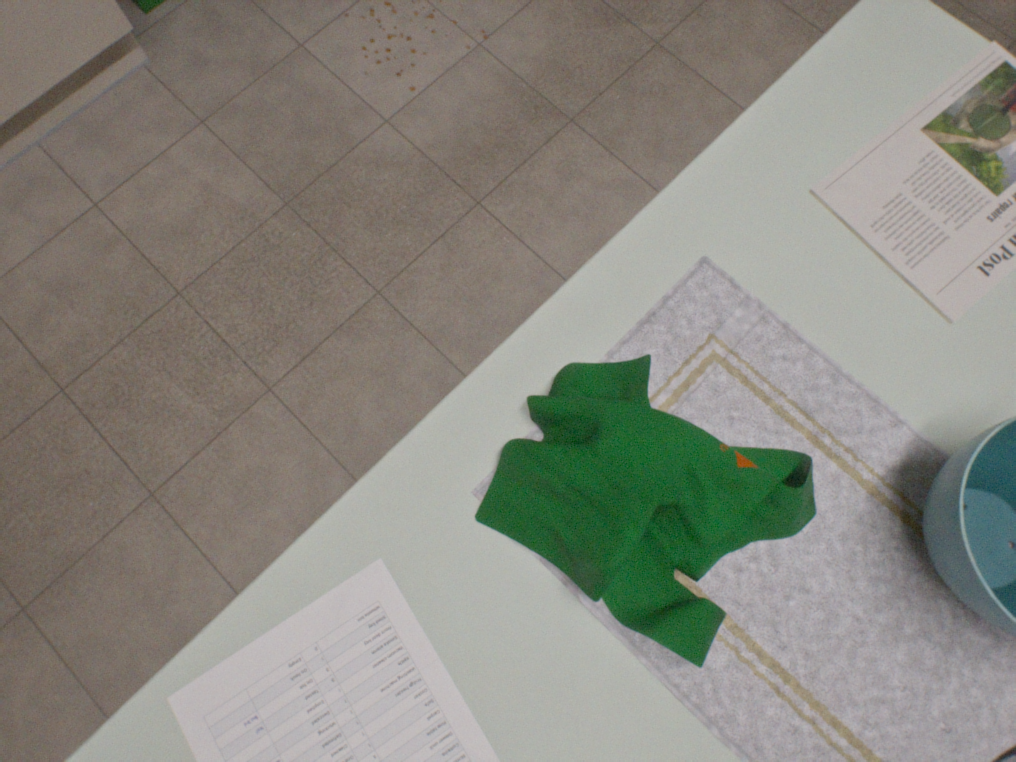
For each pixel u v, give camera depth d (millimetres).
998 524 617
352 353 1463
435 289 1503
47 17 1365
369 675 592
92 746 579
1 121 1442
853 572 611
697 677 588
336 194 1569
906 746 573
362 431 1416
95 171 1589
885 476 635
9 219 1555
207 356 1463
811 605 604
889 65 766
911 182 718
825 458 640
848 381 660
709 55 1671
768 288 692
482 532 626
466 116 1626
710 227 711
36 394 1441
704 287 688
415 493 637
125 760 576
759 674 589
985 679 587
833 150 736
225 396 1438
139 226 1549
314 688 589
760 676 588
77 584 1335
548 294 1499
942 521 527
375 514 631
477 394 663
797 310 685
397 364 1456
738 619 601
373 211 1557
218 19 1707
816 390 658
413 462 645
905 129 736
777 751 572
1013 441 582
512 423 654
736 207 717
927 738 574
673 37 1686
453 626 604
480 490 633
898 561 614
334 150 1601
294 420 1423
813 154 734
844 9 1707
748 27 1693
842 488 632
